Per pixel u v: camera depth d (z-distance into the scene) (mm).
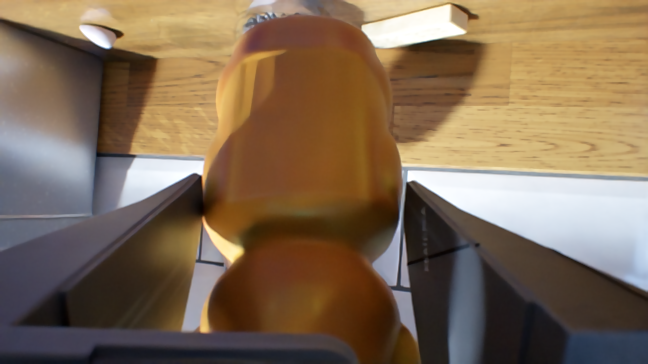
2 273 66
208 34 400
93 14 368
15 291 61
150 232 92
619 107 340
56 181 455
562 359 59
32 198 432
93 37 391
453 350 93
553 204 361
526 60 364
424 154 389
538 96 360
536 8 301
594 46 347
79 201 481
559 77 355
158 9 349
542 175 367
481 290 81
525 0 291
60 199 460
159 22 377
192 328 472
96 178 524
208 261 472
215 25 376
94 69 489
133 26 391
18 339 51
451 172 392
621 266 343
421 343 114
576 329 58
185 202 114
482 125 374
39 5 355
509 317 71
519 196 370
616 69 342
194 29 389
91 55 484
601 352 59
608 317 61
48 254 73
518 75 365
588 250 351
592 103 347
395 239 405
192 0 328
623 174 338
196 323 471
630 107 338
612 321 60
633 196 342
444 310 99
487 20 327
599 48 346
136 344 51
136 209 96
